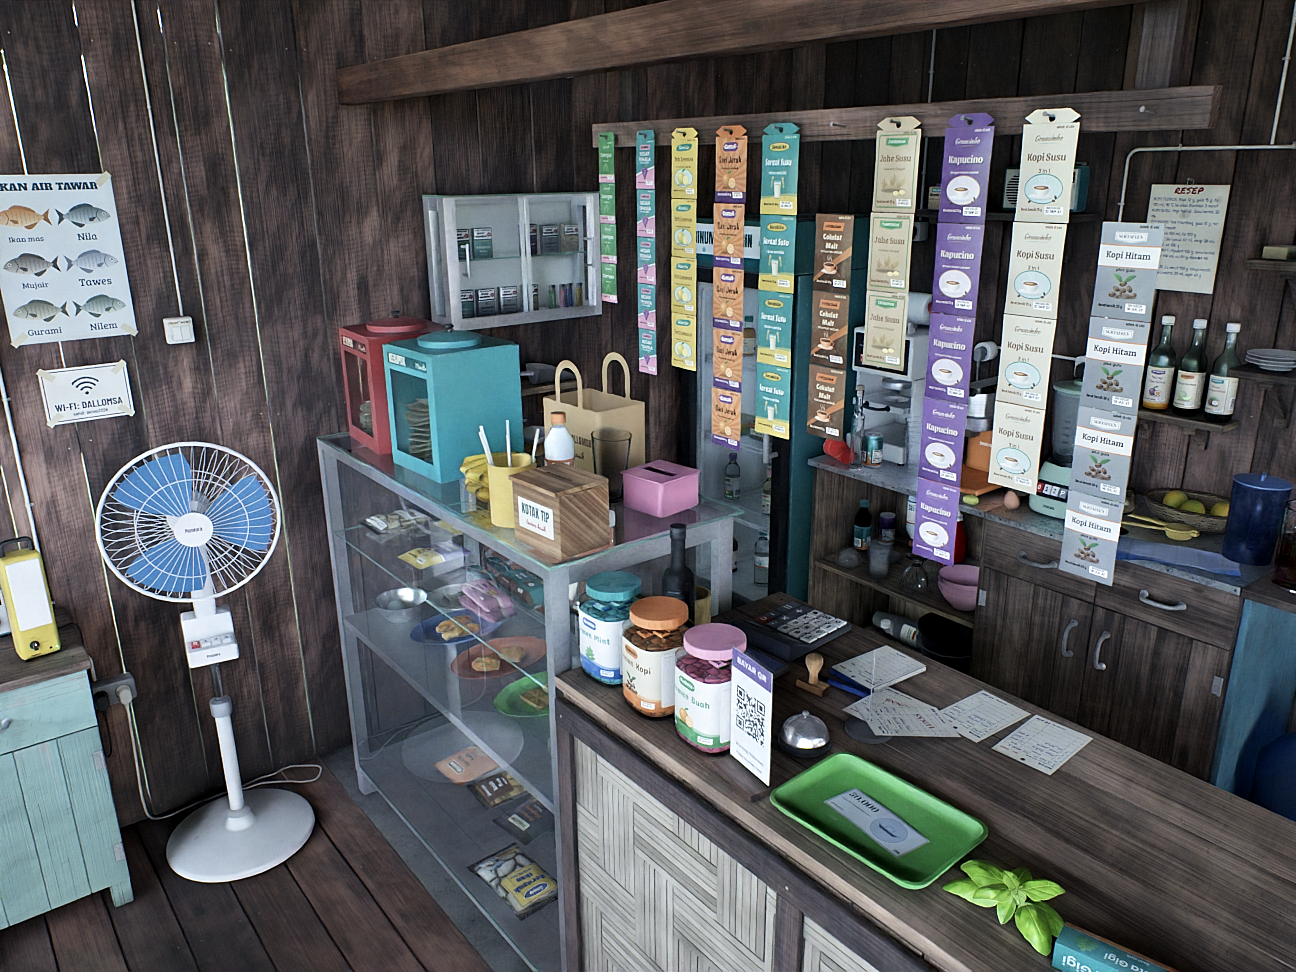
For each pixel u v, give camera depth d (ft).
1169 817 4.660
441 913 8.251
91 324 8.181
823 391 5.081
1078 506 4.090
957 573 10.495
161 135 8.177
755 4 4.830
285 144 8.796
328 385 9.572
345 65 8.957
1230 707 8.044
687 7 5.206
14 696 7.395
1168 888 4.208
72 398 8.224
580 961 6.425
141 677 9.131
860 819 4.633
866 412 11.406
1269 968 3.787
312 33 8.717
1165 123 3.572
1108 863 4.361
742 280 5.405
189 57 8.168
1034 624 9.276
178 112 8.214
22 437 8.075
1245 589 7.670
